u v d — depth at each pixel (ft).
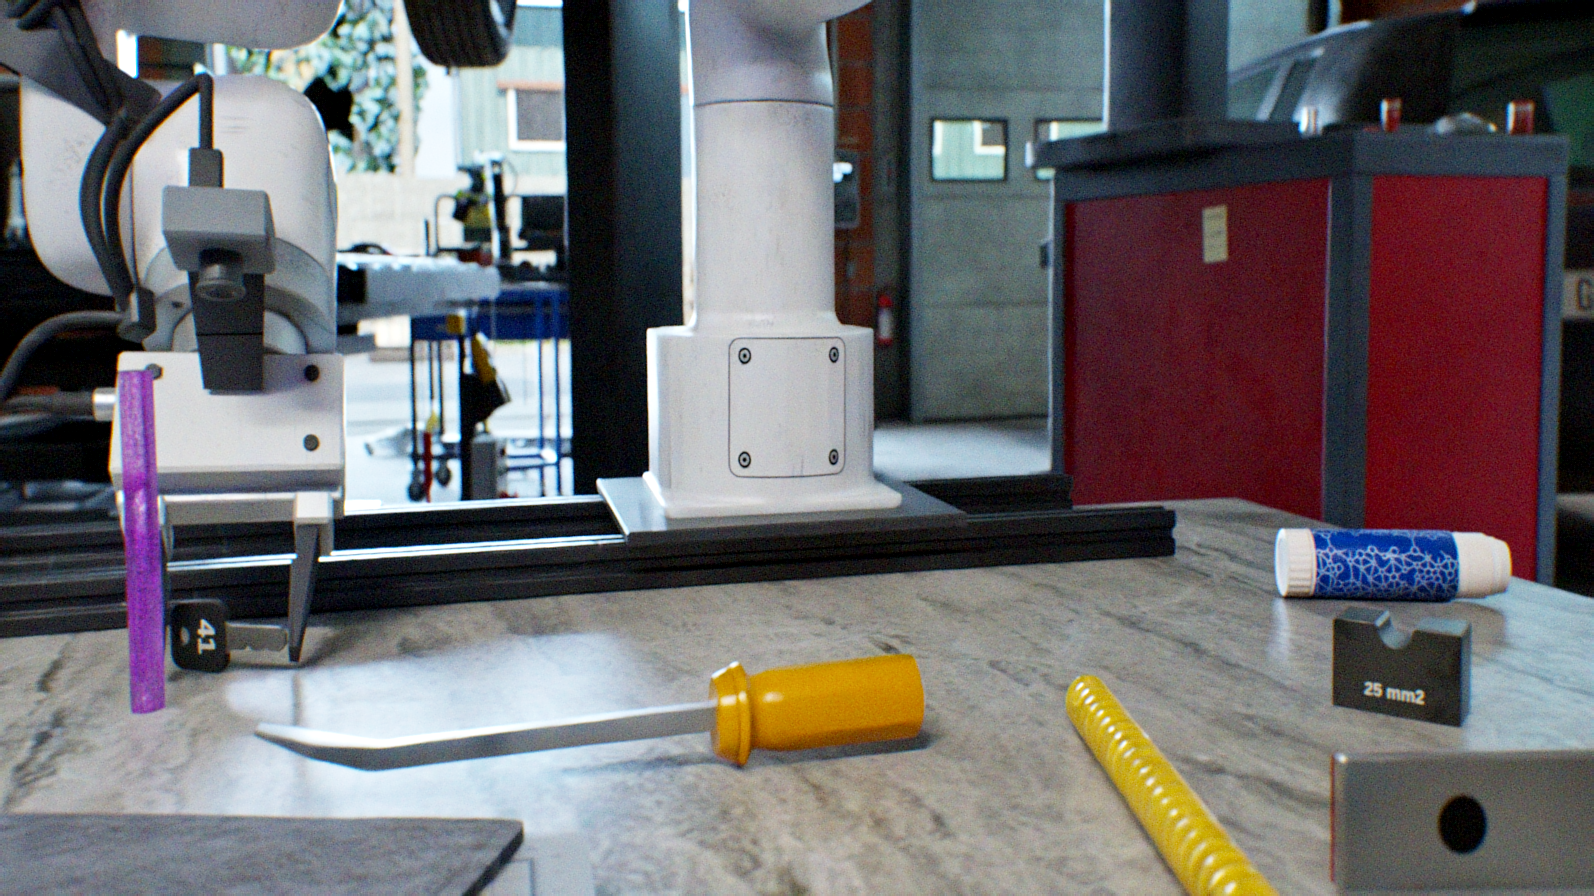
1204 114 10.420
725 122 2.322
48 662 1.859
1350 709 1.574
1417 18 14.089
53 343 12.978
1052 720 1.536
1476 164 6.781
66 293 10.017
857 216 30.192
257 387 1.835
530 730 1.338
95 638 1.976
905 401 30.584
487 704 1.623
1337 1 32.065
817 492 2.300
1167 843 1.127
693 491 2.321
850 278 30.674
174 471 1.774
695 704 1.398
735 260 2.331
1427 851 1.095
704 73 2.350
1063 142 7.954
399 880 1.099
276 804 1.333
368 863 1.133
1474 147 6.767
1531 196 6.995
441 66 14.652
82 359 10.691
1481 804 1.095
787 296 2.333
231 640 1.774
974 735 1.488
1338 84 14.257
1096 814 1.272
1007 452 25.253
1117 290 7.950
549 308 20.049
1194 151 7.288
